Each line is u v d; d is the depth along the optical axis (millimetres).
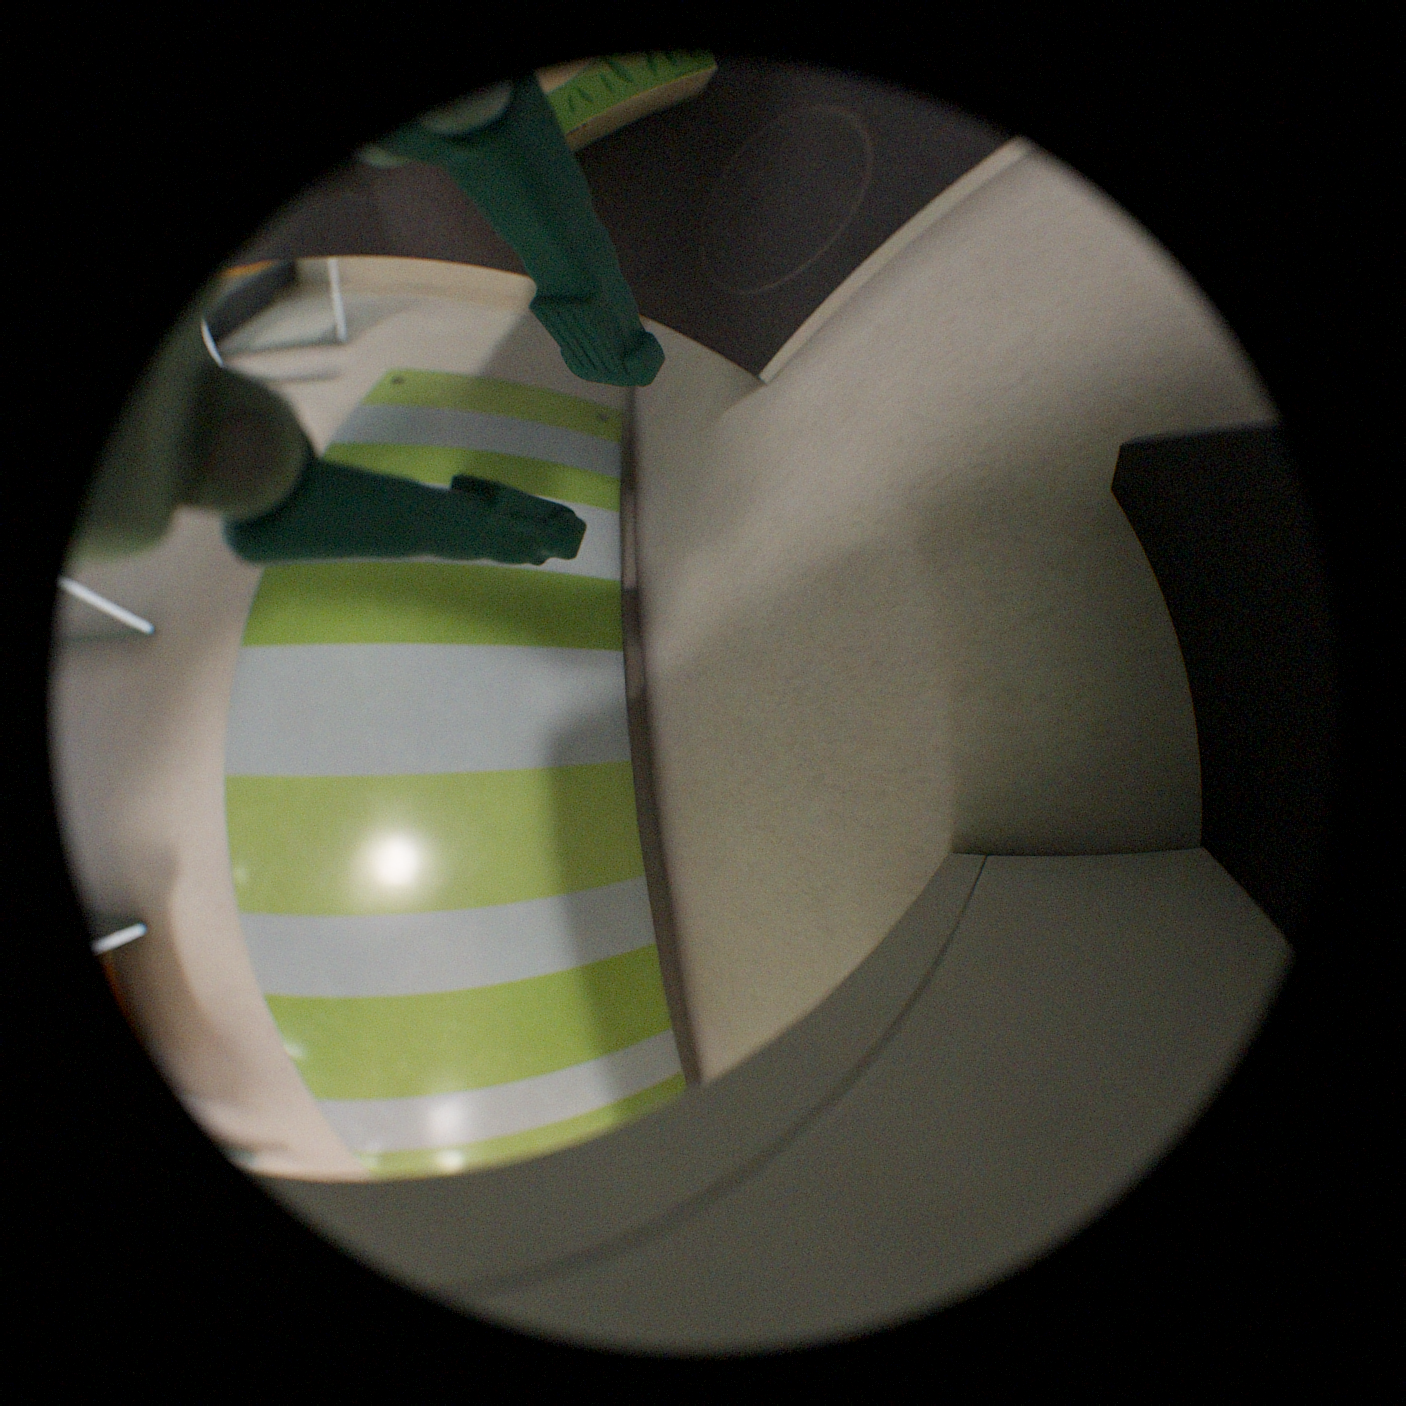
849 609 132
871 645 123
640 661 359
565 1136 141
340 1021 88
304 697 144
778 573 170
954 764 92
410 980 142
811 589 150
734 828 209
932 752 100
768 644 180
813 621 151
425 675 213
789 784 166
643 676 354
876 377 94
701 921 249
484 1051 150
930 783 100
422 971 151
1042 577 61
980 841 80
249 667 110
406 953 149
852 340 97
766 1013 168
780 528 166
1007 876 58
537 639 277
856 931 121
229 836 77
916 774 105
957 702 92
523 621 272
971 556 82
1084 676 53
